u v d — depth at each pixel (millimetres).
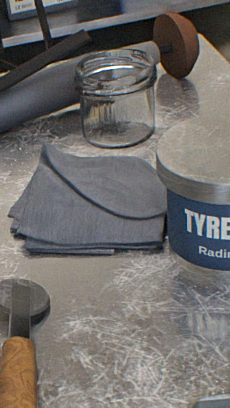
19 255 565
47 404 449
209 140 500
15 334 475
